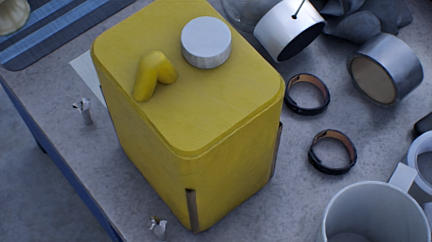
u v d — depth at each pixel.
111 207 0.835
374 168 0.858
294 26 0.857
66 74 0.929
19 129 1.840
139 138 0.703
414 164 0.810
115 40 0.659
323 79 0.922
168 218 0.828
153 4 0.680
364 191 0.698
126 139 0.782
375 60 0.828
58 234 1.696
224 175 0.696
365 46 0.852
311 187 0.846
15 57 0.941
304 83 0.920
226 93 0.629
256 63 0.644
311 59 0.938
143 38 0.659
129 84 0.635
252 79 0.636
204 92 0.629
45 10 0.980
